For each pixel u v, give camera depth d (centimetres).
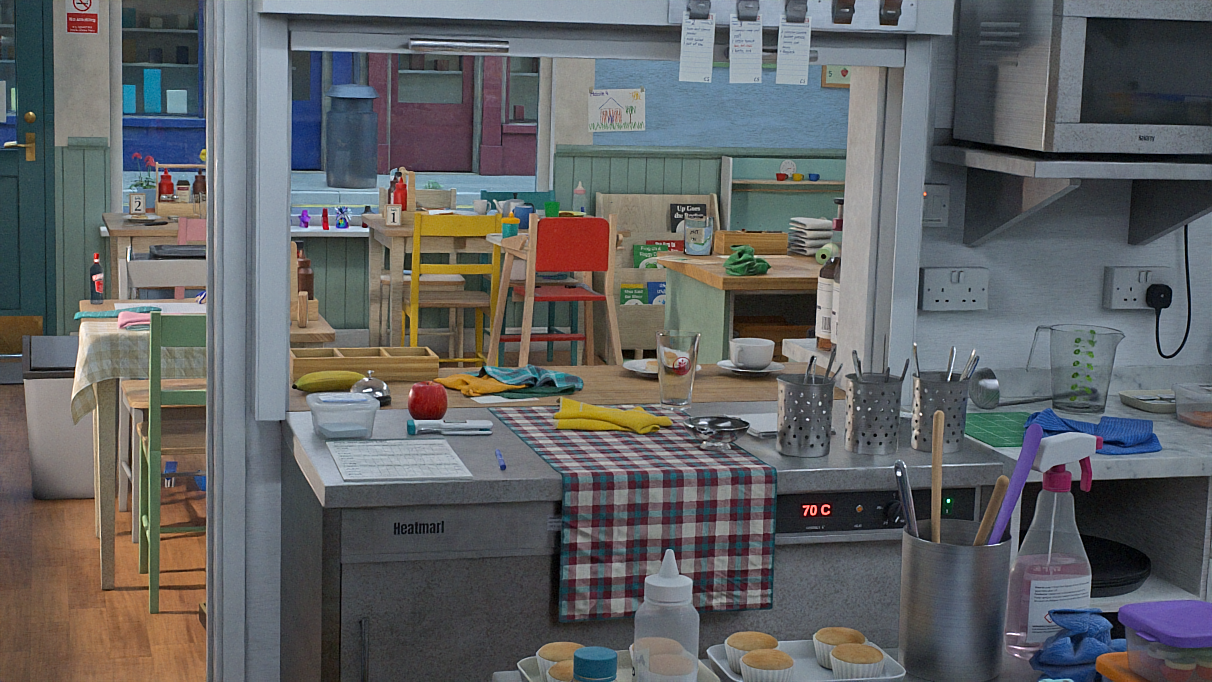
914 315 394.9
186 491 682.6
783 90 1013.4
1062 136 358.1
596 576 329.2
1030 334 412.4
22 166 917.7
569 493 325.6
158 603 543.0
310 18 354.8
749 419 372.1
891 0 371.1
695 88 1000.3
